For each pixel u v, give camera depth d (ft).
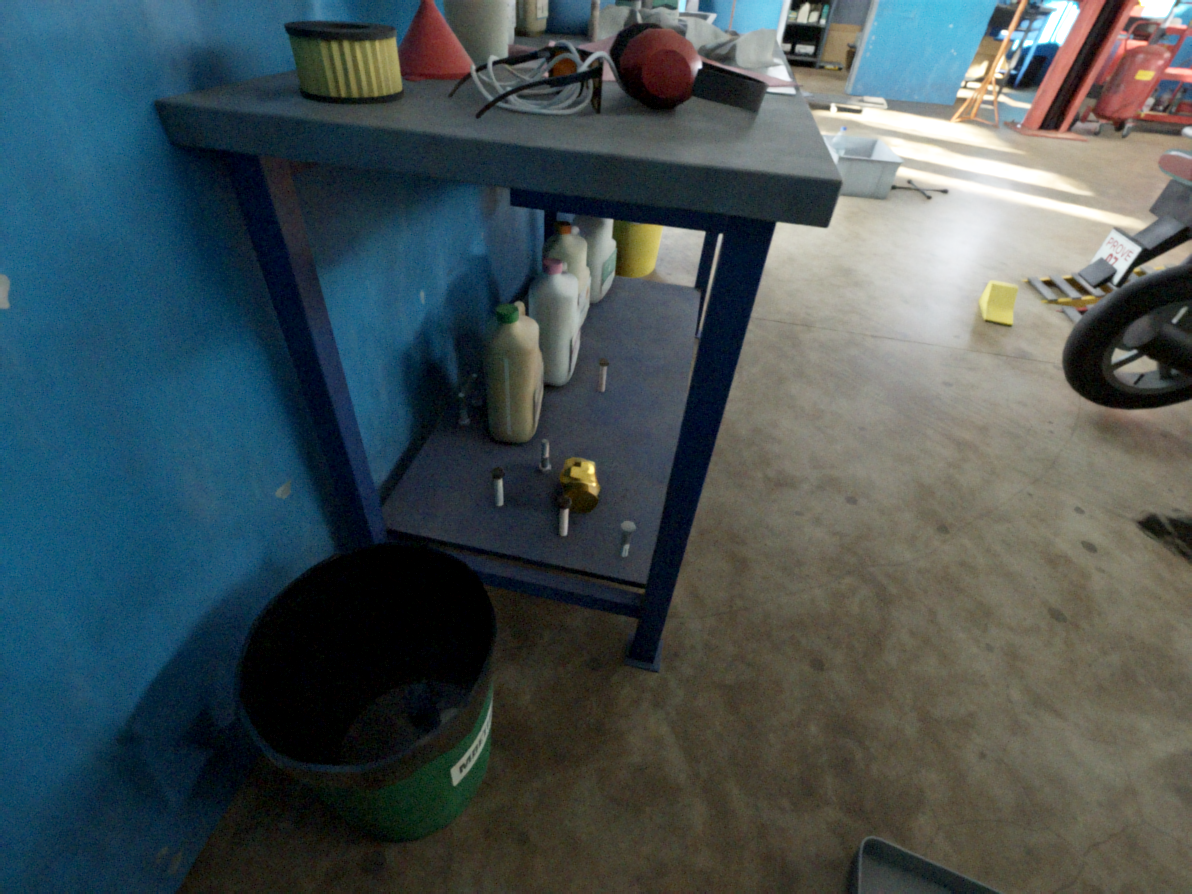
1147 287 5.048
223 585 2.481
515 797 2.902
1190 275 4.911
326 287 2.805
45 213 1.542
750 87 2.042
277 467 2.692
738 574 4.054
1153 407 5.665
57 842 1.925
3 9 1.373
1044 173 13.632
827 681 3.474
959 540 4.421
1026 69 25.354
